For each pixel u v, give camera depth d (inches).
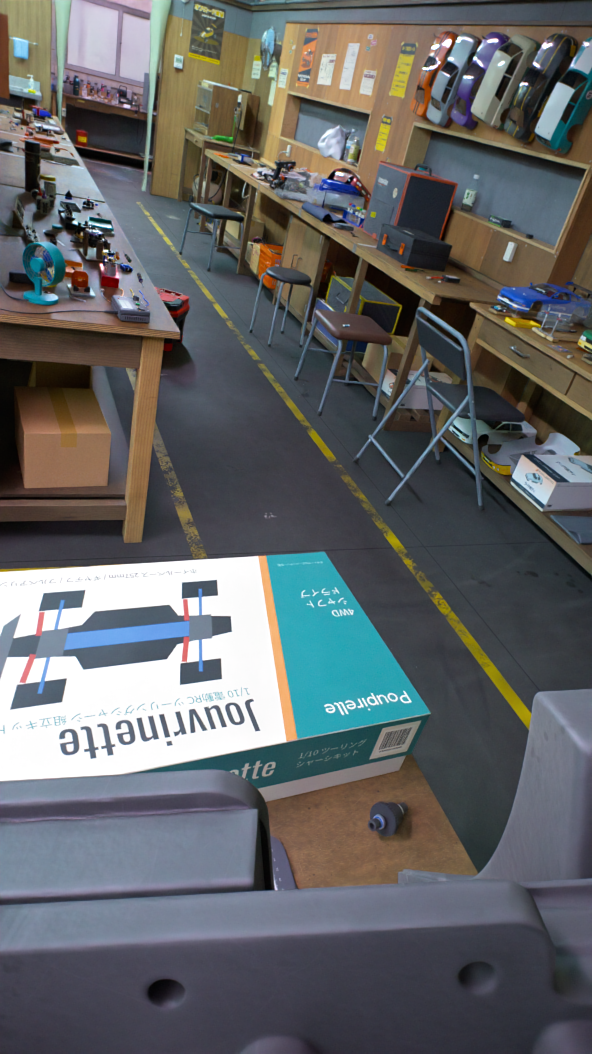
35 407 84.22
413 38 168.78
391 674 29.99
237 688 27.28
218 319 178.80
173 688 26.53
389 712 28.03
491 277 143.29
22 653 26.32
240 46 298.11
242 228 220.62
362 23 191.65
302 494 109.57
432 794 30.12
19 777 21.95
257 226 256.03
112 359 73.64
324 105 228.61
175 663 27.67
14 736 23.18
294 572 34.81
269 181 207.72
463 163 160.04
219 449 116.34
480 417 108.88
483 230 145.41
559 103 118.29
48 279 75.07
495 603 95.57
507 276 138.71
